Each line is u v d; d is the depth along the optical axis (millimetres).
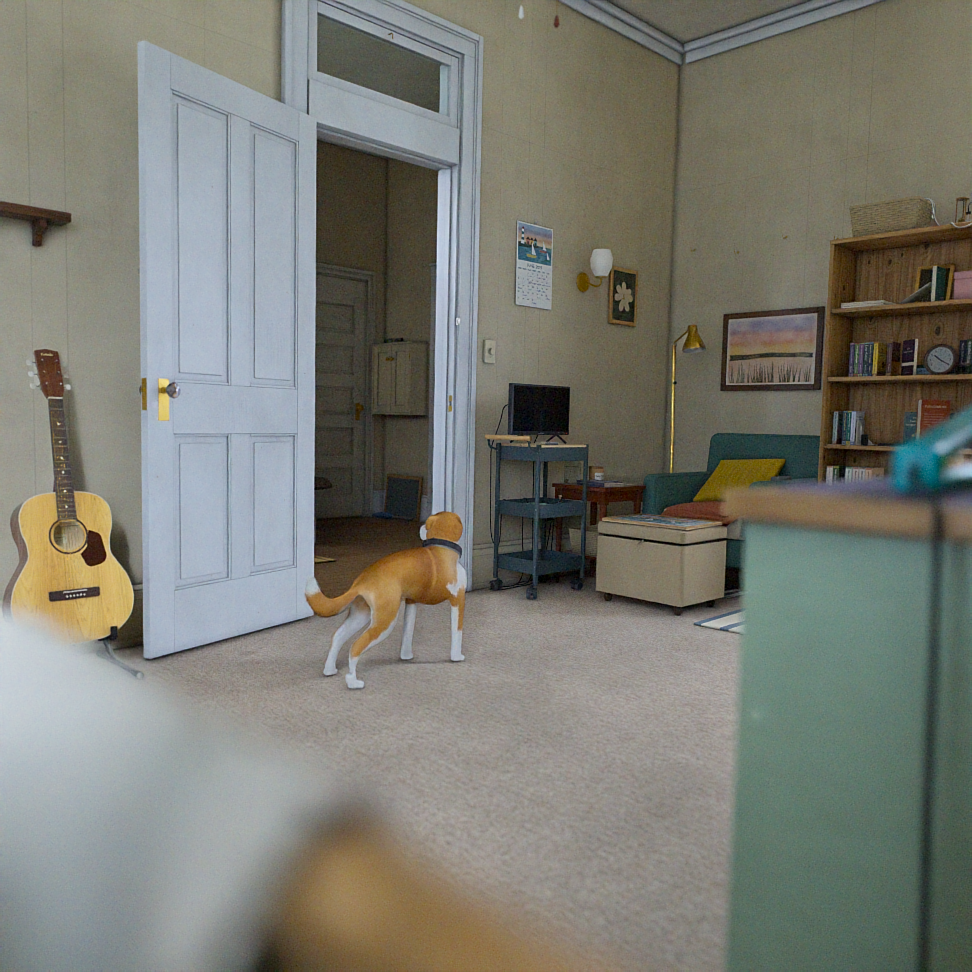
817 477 4677
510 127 4436
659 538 3987
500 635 3541
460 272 4248
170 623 3101
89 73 3012
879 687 647
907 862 637
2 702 239
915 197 4174
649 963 1412
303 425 3627
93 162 3043
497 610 4005
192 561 3176
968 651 602
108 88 3060
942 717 616
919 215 4222
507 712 2610
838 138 4728
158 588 3047
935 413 4276
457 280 4263
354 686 2789
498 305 4470
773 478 4389
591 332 5006
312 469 3691
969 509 592
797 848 698
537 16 4511
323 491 7315
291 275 3529
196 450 3161
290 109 3453
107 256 3100
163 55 2931
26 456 2963
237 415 3312
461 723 2507
